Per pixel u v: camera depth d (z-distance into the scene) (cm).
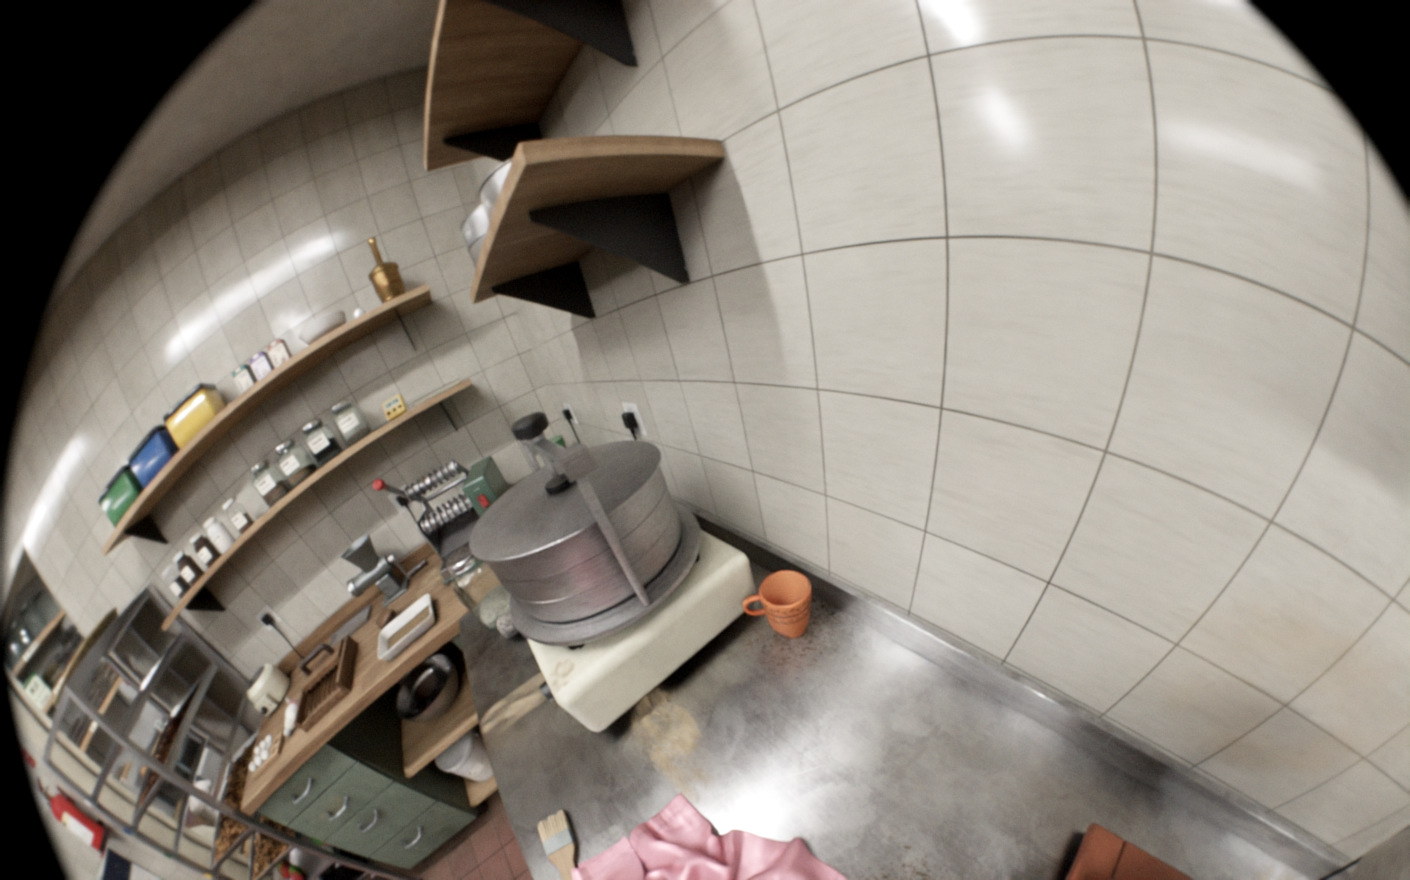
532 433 39.6
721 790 41.8
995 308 21.0
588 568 40.6
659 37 16.2
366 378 74.5
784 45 13.5
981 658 42.0
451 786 103.0
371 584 88.7
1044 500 26.9
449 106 19.7
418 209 59.6
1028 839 28.8
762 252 31.8
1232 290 7.5
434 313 81.5
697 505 82.3
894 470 38.3
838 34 11.1
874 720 45.1
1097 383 18.4
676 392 60.8
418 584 98.3
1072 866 23.6
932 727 42.4
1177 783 23.0
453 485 101.0
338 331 53.4
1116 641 26.7
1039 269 16.8
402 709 94.5
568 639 43.7
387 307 60.7
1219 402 11.7
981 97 10.4
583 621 44.6
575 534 37.0
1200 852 17.7
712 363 49.3
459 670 116.0
